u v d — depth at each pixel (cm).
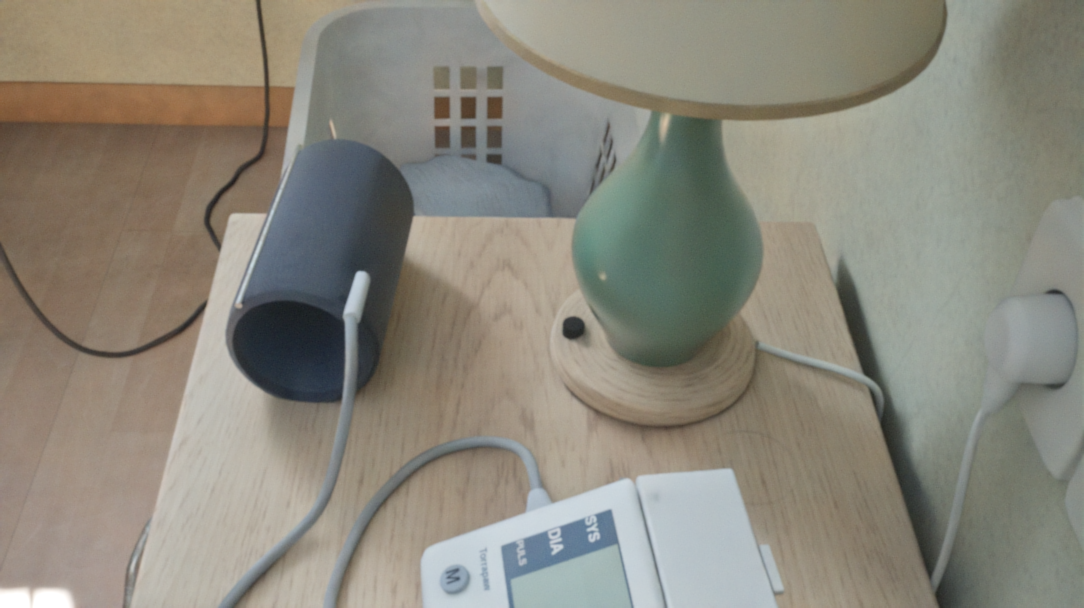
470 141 171.6
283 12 161.6
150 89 168.3
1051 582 50.4
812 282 75.2
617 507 53.0
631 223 59.7
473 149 156.6
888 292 70.8
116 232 153.2
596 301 62.5
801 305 73.6
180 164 164.5
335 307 61.0
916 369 66.2
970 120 59.2
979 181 58.1
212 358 68.0
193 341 139.3
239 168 163.3
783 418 66.5
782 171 95.7
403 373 67.8
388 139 154.1
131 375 134.9
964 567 59.4
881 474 63.8
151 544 58.5
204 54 165.6
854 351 70.8
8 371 134.5
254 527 59.5
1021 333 46.3
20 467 124.6
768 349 69.6
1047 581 50.8
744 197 61.7
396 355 68.8
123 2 159.9
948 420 61.6
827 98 46.5
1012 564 54.1
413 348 69.3
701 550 51.1
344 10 143.8
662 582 50.0
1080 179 48.4
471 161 149.3
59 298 143.7
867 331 74.5
